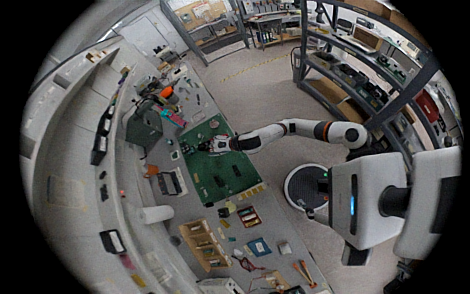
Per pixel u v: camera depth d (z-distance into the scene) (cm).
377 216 15.7
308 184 105.7
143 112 67.5
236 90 196.3
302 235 109.7
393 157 18.3
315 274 32.4
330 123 37.8
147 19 142.0
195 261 49.5
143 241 40.3
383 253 52.6
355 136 27.4
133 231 39.7
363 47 44.6
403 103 37.8
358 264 13.9
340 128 32.6
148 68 166.5
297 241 43.4
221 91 204.3
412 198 5.9
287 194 107.9
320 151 135.1
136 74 120.3
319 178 104.5
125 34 146.0
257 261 43.7
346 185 28.3
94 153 38.2
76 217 16.3
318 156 134.1
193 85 93.5
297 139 146.9
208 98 82.6
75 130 31.4
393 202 12.4
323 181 88.9
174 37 256.7
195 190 63.7
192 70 104.4
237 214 54.7
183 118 82.7
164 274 32.0
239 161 62.5
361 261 13.8
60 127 20.2
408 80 30.0
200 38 303.1
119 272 15.2
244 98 186.3
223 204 57.8
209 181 63.1
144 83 97.8
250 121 170.6
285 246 42.2
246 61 220.3
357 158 25.0
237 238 50.5
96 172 37.4
